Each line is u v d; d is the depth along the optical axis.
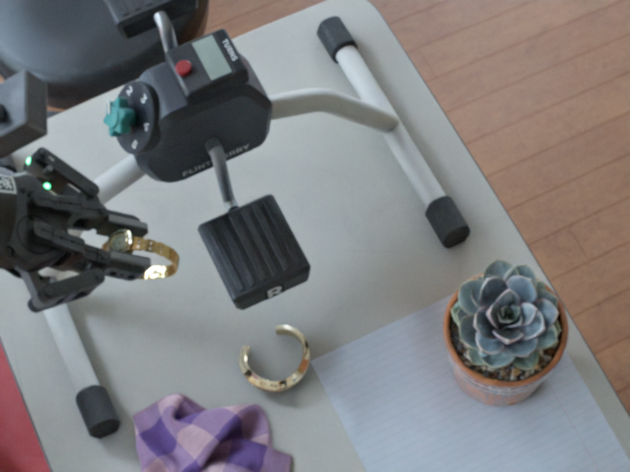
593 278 2.072
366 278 1.280
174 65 1.096
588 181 2.158
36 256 0.883
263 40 1.425
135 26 1.113
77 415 1.230
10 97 0.767
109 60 1.727
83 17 1.761
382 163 1.341
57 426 1.226
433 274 1.278
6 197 0.857
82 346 1.241
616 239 2.103
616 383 1.985
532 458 1.182
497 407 1.208
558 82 2.256
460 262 1.282
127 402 1.233
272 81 1.398
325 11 1.439
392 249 1.294
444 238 1.268
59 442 1.218
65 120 1.392
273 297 1.277
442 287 1.271
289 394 1.228
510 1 2.347
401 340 1.247
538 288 1.150
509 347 1.119
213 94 1.094
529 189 2.157
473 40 2.308
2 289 1.299
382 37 1.418
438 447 1.194
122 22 1.104
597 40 2.295
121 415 1.228
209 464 1.184
